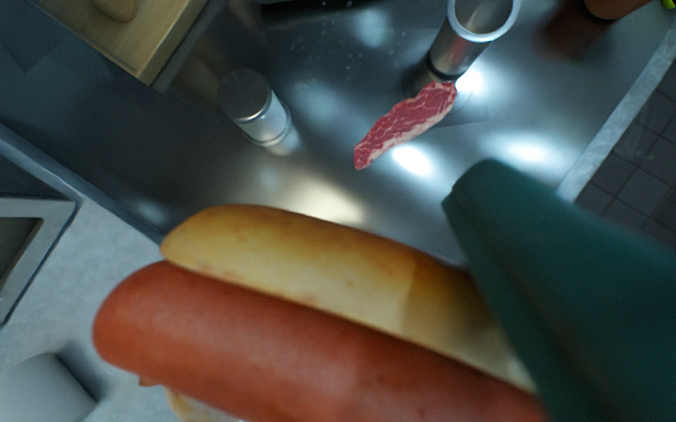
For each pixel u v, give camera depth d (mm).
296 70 310
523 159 296
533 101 296
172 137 317
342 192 306
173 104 317
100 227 320
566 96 295
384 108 305
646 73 345
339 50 308
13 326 323
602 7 280
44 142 325
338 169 306
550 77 296
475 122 299
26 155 328
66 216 311
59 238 322
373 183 304
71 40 325
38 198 276
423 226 301
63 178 329
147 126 319
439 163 301
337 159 307
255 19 314
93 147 322
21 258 294
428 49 303
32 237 293
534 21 298
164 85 318
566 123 294
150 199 317
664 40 345
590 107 293
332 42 309
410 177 302
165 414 313
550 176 294
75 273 321
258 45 313
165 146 317
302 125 309
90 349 318
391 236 302
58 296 321
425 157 302
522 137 296
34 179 304
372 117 305
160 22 299
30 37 327
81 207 321
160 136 318
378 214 303
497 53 299
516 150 297
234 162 313
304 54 310
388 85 305
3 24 330
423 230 301
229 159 313
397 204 302
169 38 304
